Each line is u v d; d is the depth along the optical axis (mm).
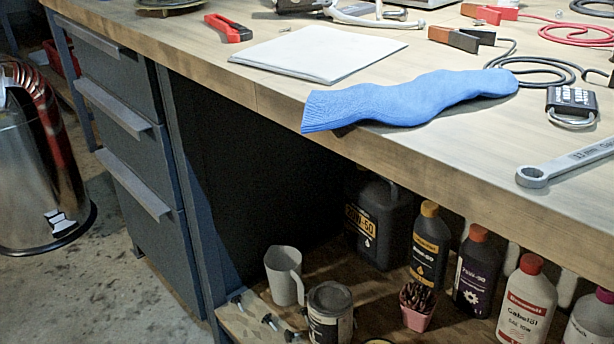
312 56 585
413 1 795
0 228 1642
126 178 1214
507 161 359
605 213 299
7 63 1501
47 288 1536
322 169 1299
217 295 1155
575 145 375
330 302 1018
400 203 1158
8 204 1585
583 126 395
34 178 1583
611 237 282
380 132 411
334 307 1005
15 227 1633
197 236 1060
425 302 1029
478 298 1068
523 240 331
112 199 1973
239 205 1149
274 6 801
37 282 1562
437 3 779
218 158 1056
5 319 1429
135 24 806
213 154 1044
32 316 1434
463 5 744
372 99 428
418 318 1047
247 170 1125
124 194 1402
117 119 1040
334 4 757
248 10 859
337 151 462
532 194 320
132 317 1412
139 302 1463
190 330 1360
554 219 307
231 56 604
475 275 1047
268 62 571
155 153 1025
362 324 1103
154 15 860
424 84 470
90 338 1352
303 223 1332
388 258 1223
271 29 734
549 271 1135
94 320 1409
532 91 473
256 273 1281
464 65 549
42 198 1624
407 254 1262
